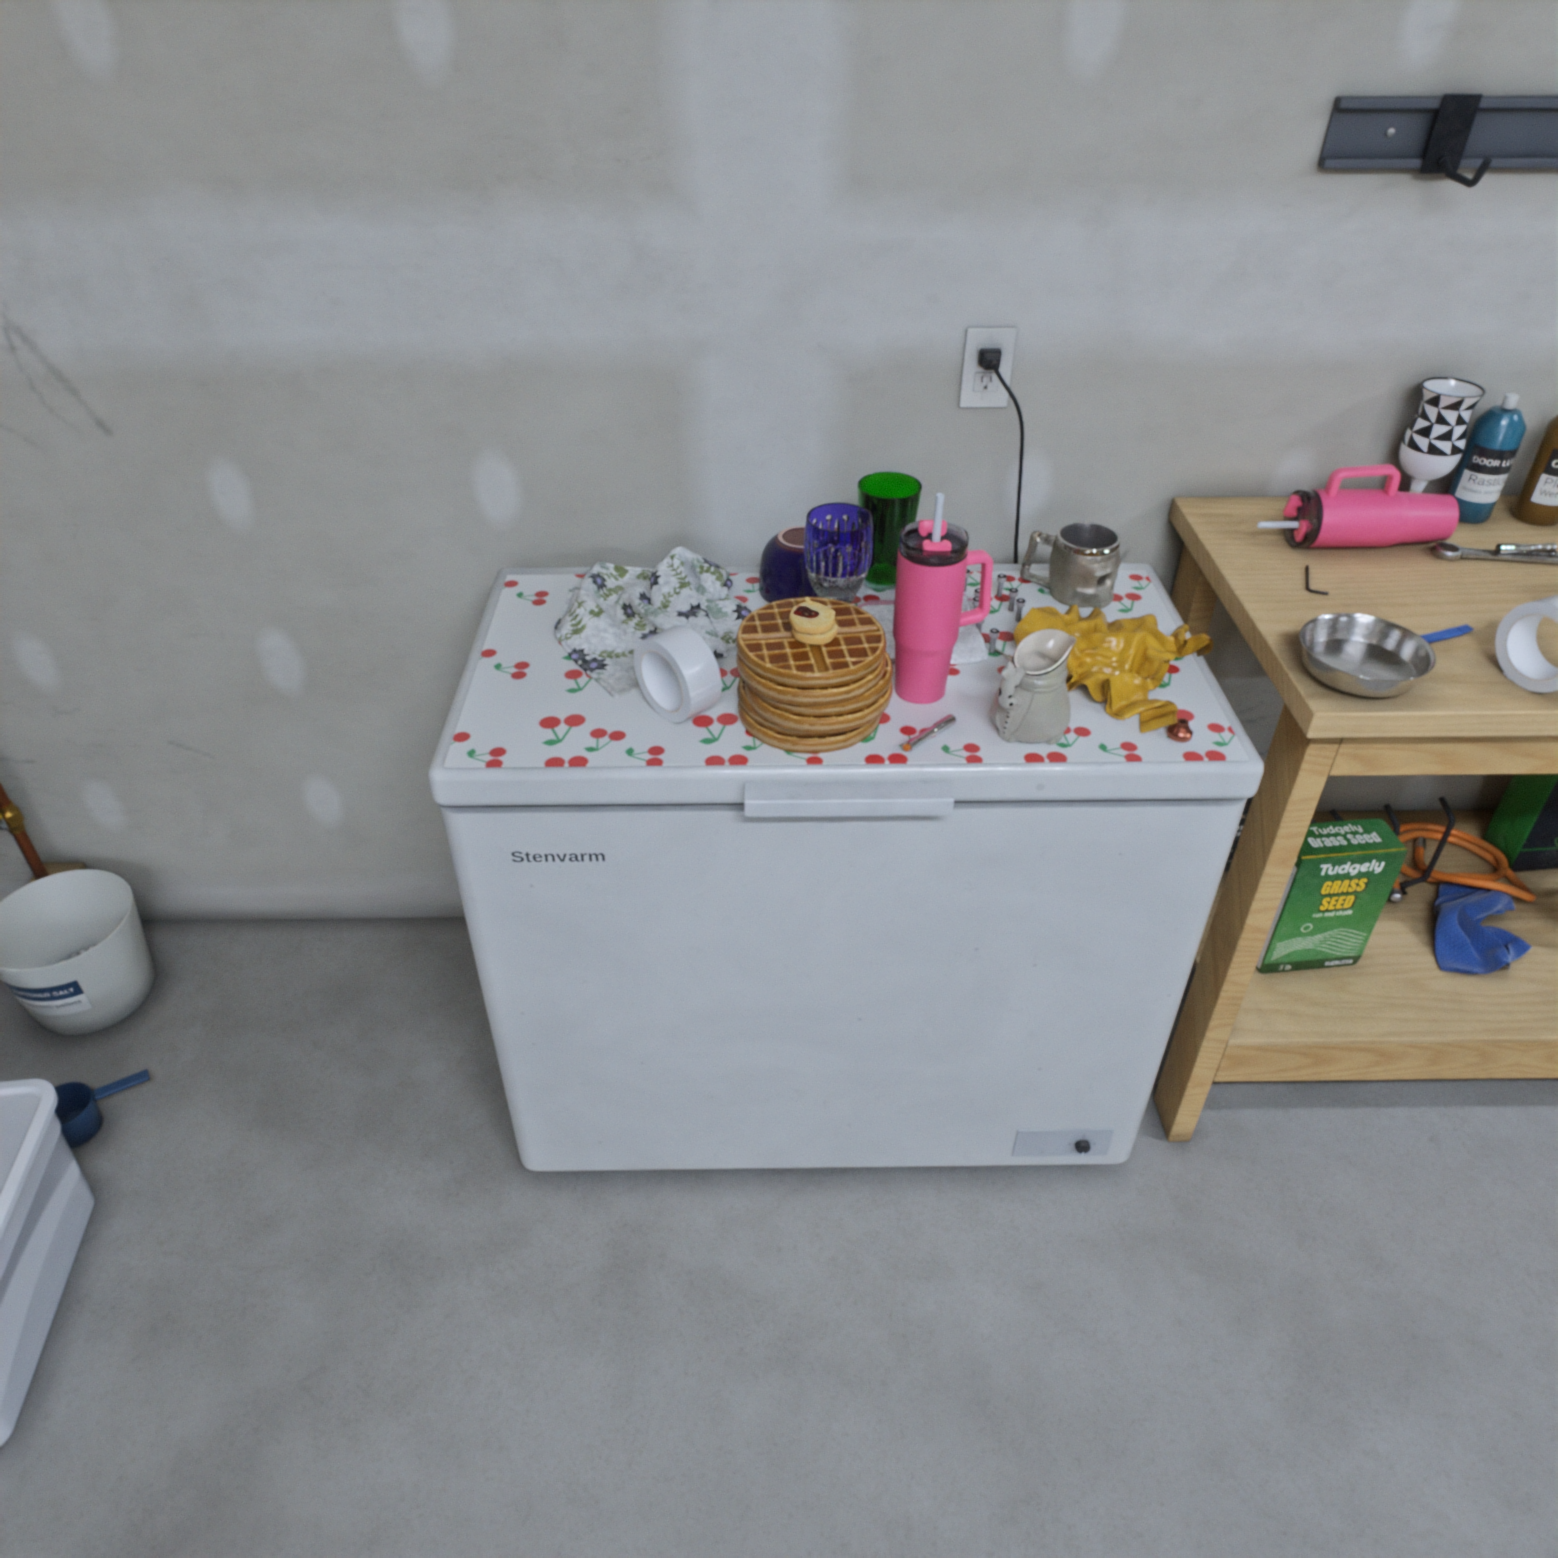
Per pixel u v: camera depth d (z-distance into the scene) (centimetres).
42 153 149.3
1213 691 147.5
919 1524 149.8
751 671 134.1
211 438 172.9
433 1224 182.6
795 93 146.3
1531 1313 171.3
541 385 168.6
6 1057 208.0
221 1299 173.2
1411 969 189.2
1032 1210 184.4
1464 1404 161.3
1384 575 160.8
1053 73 145.3
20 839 211.0
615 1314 171.4
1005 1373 164.7
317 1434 158.4
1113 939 153.9
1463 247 158.6
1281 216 155.9
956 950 154.8
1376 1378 164.0
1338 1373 164.6
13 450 173.7
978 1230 181.7
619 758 136.5
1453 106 146.0
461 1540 148.5
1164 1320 170.6
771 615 140.5
